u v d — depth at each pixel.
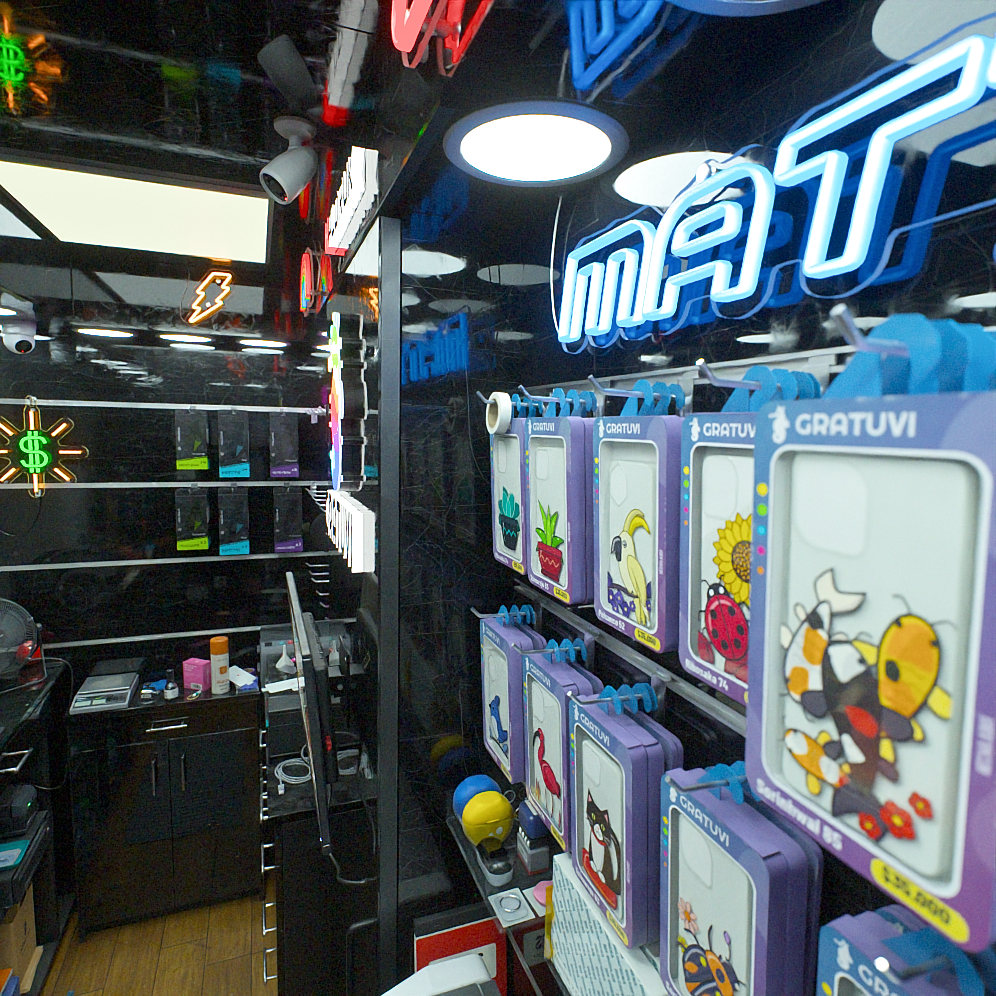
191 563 2.351
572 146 0.624
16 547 2.147
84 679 2.269
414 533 0.887
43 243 1.655
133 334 2.069
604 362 0.694
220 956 2.153
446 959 0.963
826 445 0.262
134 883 2.215
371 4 0.743
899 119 0.341
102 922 2.193
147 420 2.243
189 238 1.679
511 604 0.955
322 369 2.436
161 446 2.269
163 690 2.278
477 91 0.531
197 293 2.005
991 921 0.215
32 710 1.860
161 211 1.467
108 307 1.945
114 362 2.186
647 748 0.547
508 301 0.896
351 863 1.210
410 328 0.851
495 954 0.992
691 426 0.456
